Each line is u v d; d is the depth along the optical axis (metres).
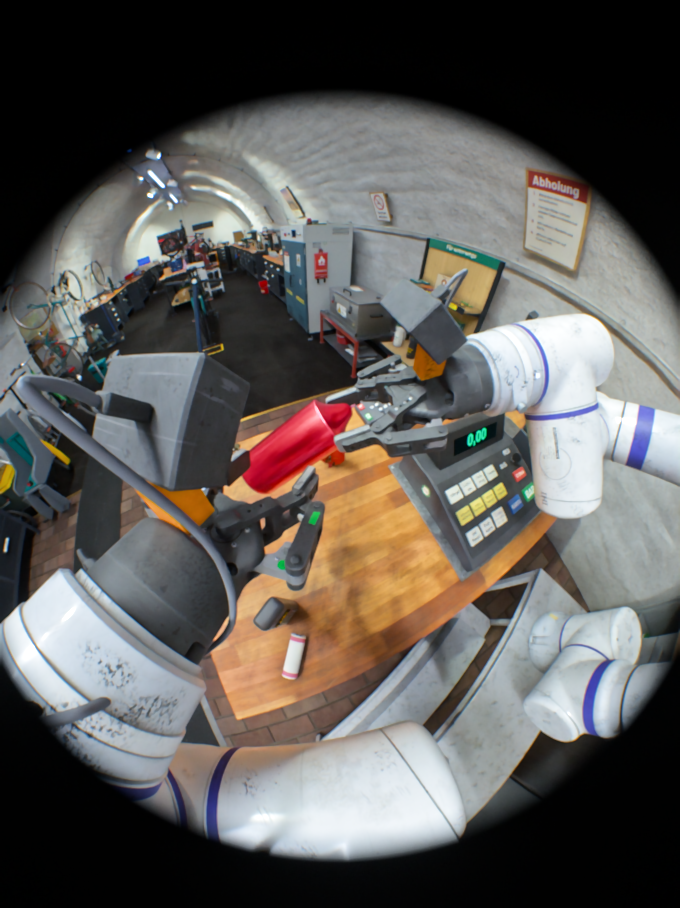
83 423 1.956
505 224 0.688
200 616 0.084
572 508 0.204
